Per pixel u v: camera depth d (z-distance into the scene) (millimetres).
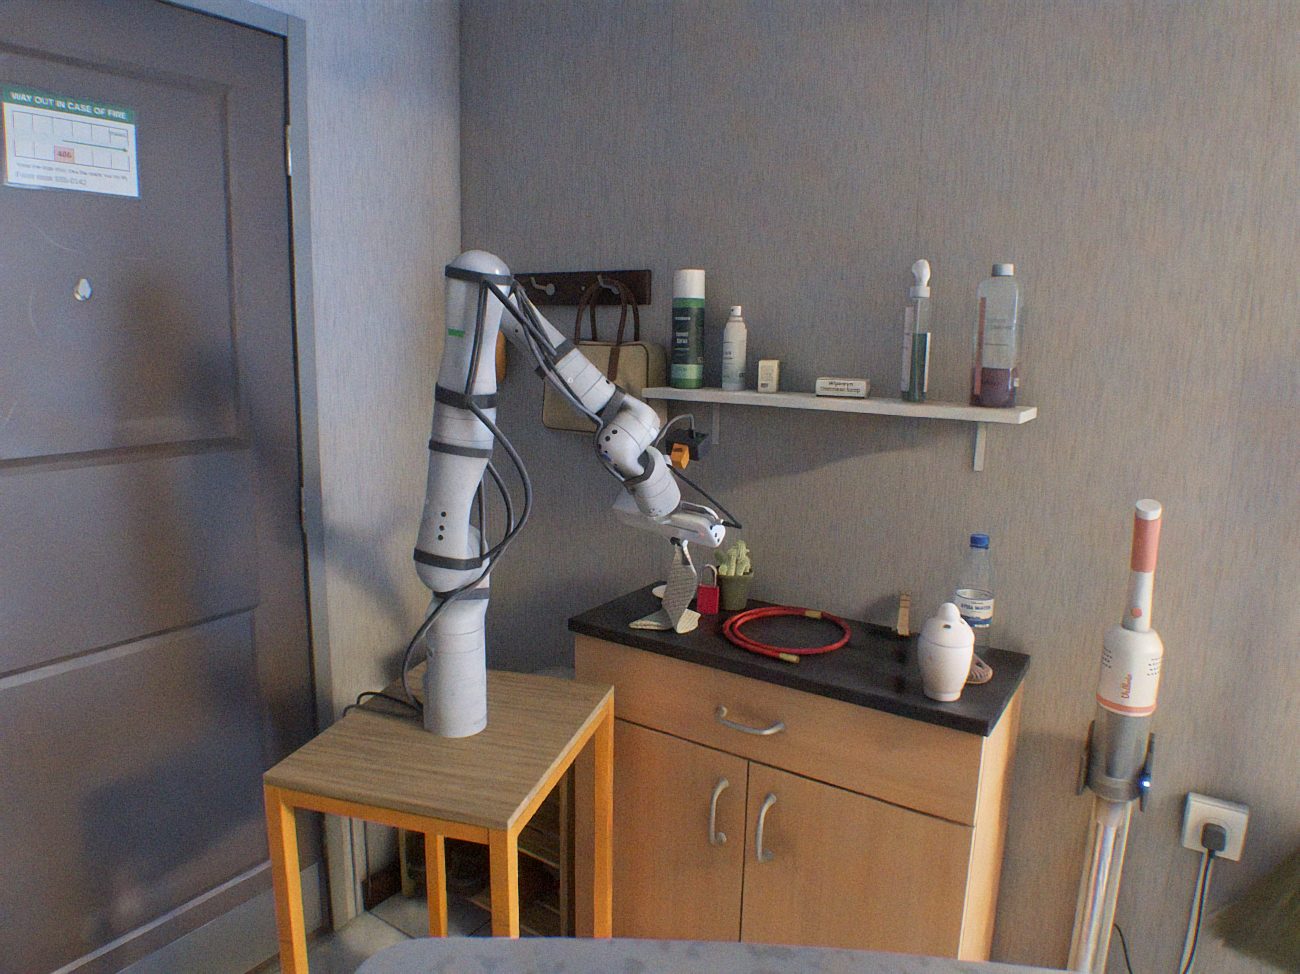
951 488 1547
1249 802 1339
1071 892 1517
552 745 1320
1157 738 1407
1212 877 1383
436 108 2021
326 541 1902
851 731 1358
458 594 1306
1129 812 1396
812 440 1686
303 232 1755
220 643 1713
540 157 1963
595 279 1904
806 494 1708
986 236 1455
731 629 1600
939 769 1285
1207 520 1326
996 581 1524
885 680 1371
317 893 1977
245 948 1824
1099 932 1390
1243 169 1236
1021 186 1413
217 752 1729
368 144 1874
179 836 1674
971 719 1236
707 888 1561
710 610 1689
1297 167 1198
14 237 1326
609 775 1563
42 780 1446
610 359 1799
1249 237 1244
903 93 1498
